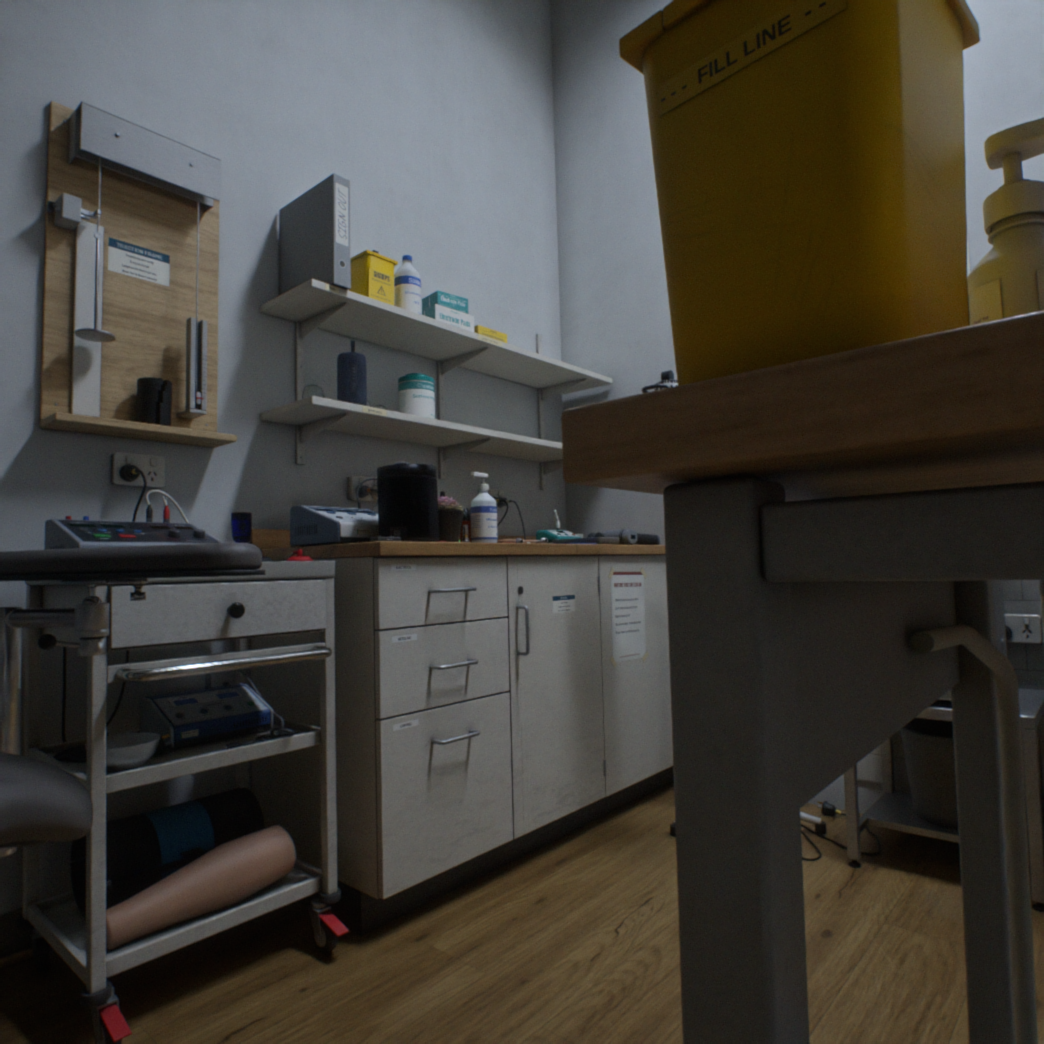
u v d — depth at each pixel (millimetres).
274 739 1500
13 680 1007
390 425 2151
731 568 276
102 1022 1184
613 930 1585
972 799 720
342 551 1676
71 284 1665
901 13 256
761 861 264
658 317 2837
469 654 1791
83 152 1657
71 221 1626
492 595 1869
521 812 1901
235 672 1931
